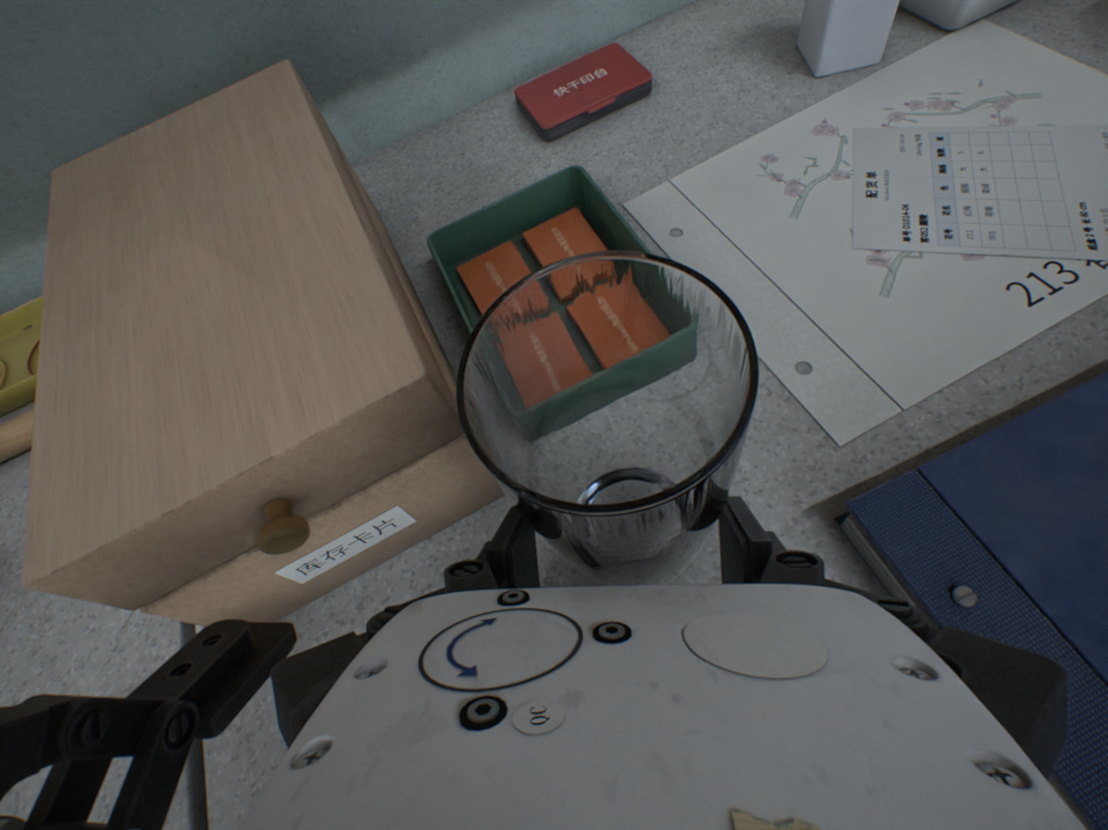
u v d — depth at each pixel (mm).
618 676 79
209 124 309
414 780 64
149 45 360
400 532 268
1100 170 314
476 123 459
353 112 441
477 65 453
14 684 293
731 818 55
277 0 369
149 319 236
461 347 345
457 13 419
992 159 333
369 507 239
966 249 306
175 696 147
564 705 74
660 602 103
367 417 194
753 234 341
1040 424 235
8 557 335
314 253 236
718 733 66
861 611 96
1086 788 176
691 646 85
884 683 76
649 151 399
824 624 92
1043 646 197
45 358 237
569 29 461
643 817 55
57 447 210
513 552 153
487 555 151
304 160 273
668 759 63
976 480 229
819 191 348
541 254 355
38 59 344
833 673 78
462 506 276
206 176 283
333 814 62
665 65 446
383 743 72
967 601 205
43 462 208
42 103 360
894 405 271
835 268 317
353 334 208
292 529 197
